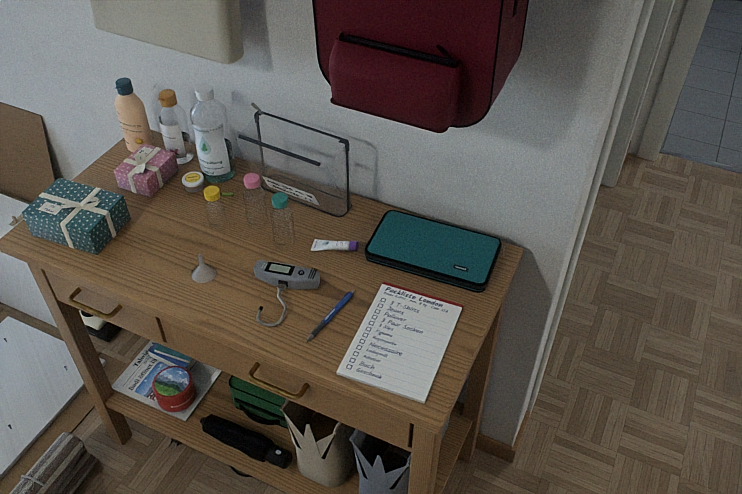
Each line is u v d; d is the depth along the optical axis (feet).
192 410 5.712
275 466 5.393
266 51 4.437
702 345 7.030
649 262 7.832
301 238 4.501
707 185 8.764
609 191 8.678
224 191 4.821
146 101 5.254
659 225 8.253
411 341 3.900
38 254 4.395
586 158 3.916
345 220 4.621
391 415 3.891
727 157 9.160
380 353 3.842
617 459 6.160
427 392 3.668
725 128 9.608
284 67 4.455
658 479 6.030
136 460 6.141
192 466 6.103
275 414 5.496
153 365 6.021
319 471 5.135
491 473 6.065
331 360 3.837
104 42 5.043
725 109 9.927
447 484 5.993
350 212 4.675
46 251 4.414
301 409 5.138
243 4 4.280
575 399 6.587
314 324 4.011
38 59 5.501
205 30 4.088
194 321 4.024
